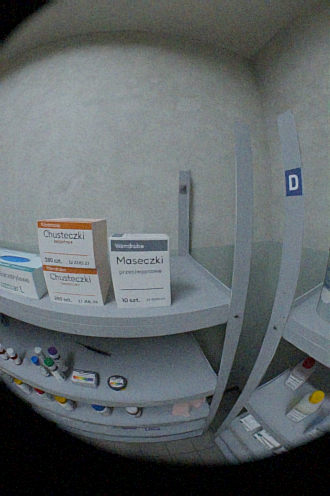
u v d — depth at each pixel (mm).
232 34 575
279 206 746
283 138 206
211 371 333
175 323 213
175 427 248
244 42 635
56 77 384
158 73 580
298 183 187
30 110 357
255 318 789
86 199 505
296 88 530
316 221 535
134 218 571
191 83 641
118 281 234
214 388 259
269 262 792
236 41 638
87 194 506
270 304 734
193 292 324
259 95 797
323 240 496
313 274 519
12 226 364
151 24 474
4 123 287
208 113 672
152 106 581
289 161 200
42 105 384
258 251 771
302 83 485
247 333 776
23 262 192
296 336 155
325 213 494
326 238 483
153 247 256
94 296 222
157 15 402
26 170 391
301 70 457
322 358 98
